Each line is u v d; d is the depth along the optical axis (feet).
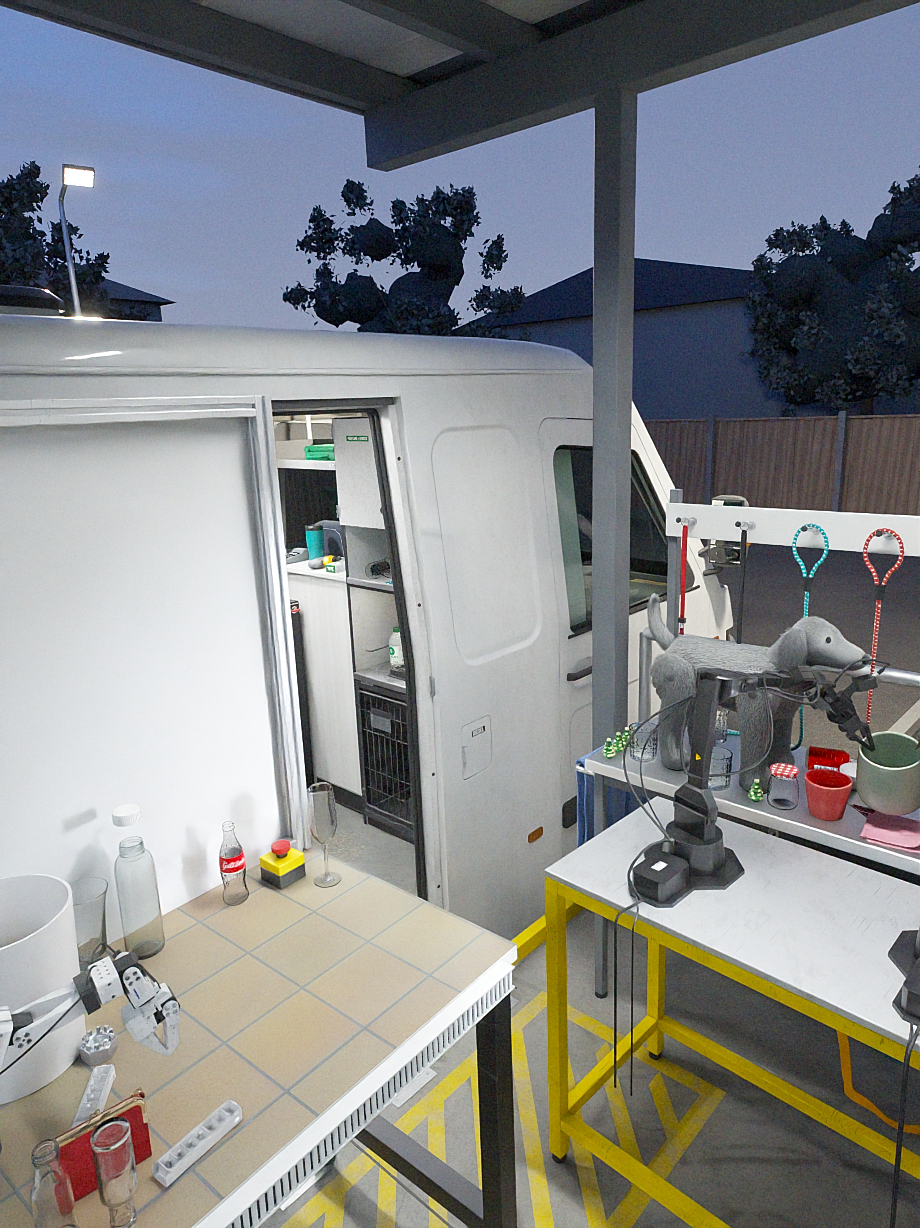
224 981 4.872
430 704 8.932
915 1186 6.520
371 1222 6.366
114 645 5.019
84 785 4.993
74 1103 4.077
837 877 5.973
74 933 4.324
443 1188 5.793
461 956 5.000
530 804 10.427
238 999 4.720
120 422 4.870
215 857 5.791
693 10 7.123
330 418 14.354
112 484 4.881
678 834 6.091
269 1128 3.882
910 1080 7.479
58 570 4.708
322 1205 6.512
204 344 6.796
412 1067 4.294
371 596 11.693
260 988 4.800
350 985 4.792
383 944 5.138
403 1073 4.231
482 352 9.262
